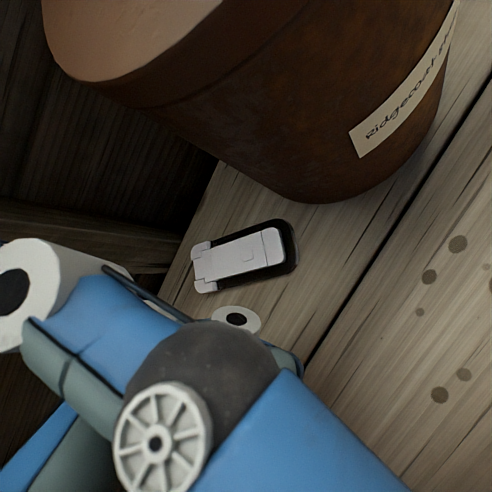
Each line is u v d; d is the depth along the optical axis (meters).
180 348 0.052
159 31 0.063
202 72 0.068
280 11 0.058
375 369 0.181
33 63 0.177
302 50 0.070
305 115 0.095
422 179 0.178
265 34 0.062
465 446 0.153
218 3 0.054
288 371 0.059
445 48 0.115
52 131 0.196
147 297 0.071
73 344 0.056
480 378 0.152
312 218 0.214
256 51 0.066
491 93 0.160
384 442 0.175
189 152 0.304
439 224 0.168
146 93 0.078
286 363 0.104
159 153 0.275
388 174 0.179
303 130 0.103
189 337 0.055
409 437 0.168
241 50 0.064
